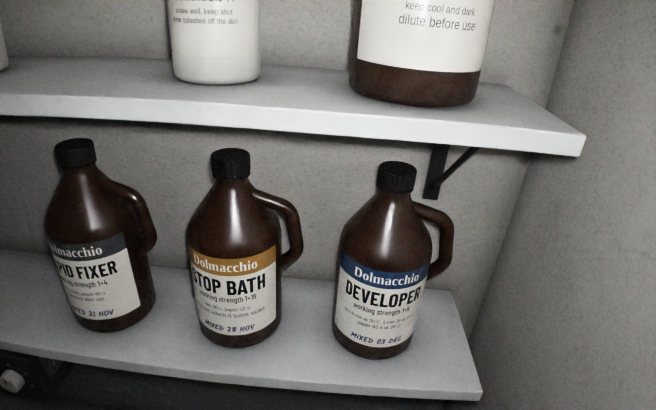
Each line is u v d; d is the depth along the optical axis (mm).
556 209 461
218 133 538
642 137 322
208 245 437
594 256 381
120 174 574
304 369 497
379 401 789
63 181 441
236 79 371
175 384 792
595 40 395
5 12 461
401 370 505
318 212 593
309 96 356
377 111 327
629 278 327
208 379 488
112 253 467
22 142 553
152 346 507
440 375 502
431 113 334
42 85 346
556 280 447
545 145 322
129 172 572
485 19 323
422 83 332
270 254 468
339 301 504
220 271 448
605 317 353
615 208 354
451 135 321
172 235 624
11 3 455
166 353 500
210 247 437
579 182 417
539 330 473
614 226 354
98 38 479
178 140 545
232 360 500
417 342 549
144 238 489
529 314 502
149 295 549
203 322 509
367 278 450
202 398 810
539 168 509
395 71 333
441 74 329
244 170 436
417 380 493
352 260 455
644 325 302
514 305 547
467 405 681
